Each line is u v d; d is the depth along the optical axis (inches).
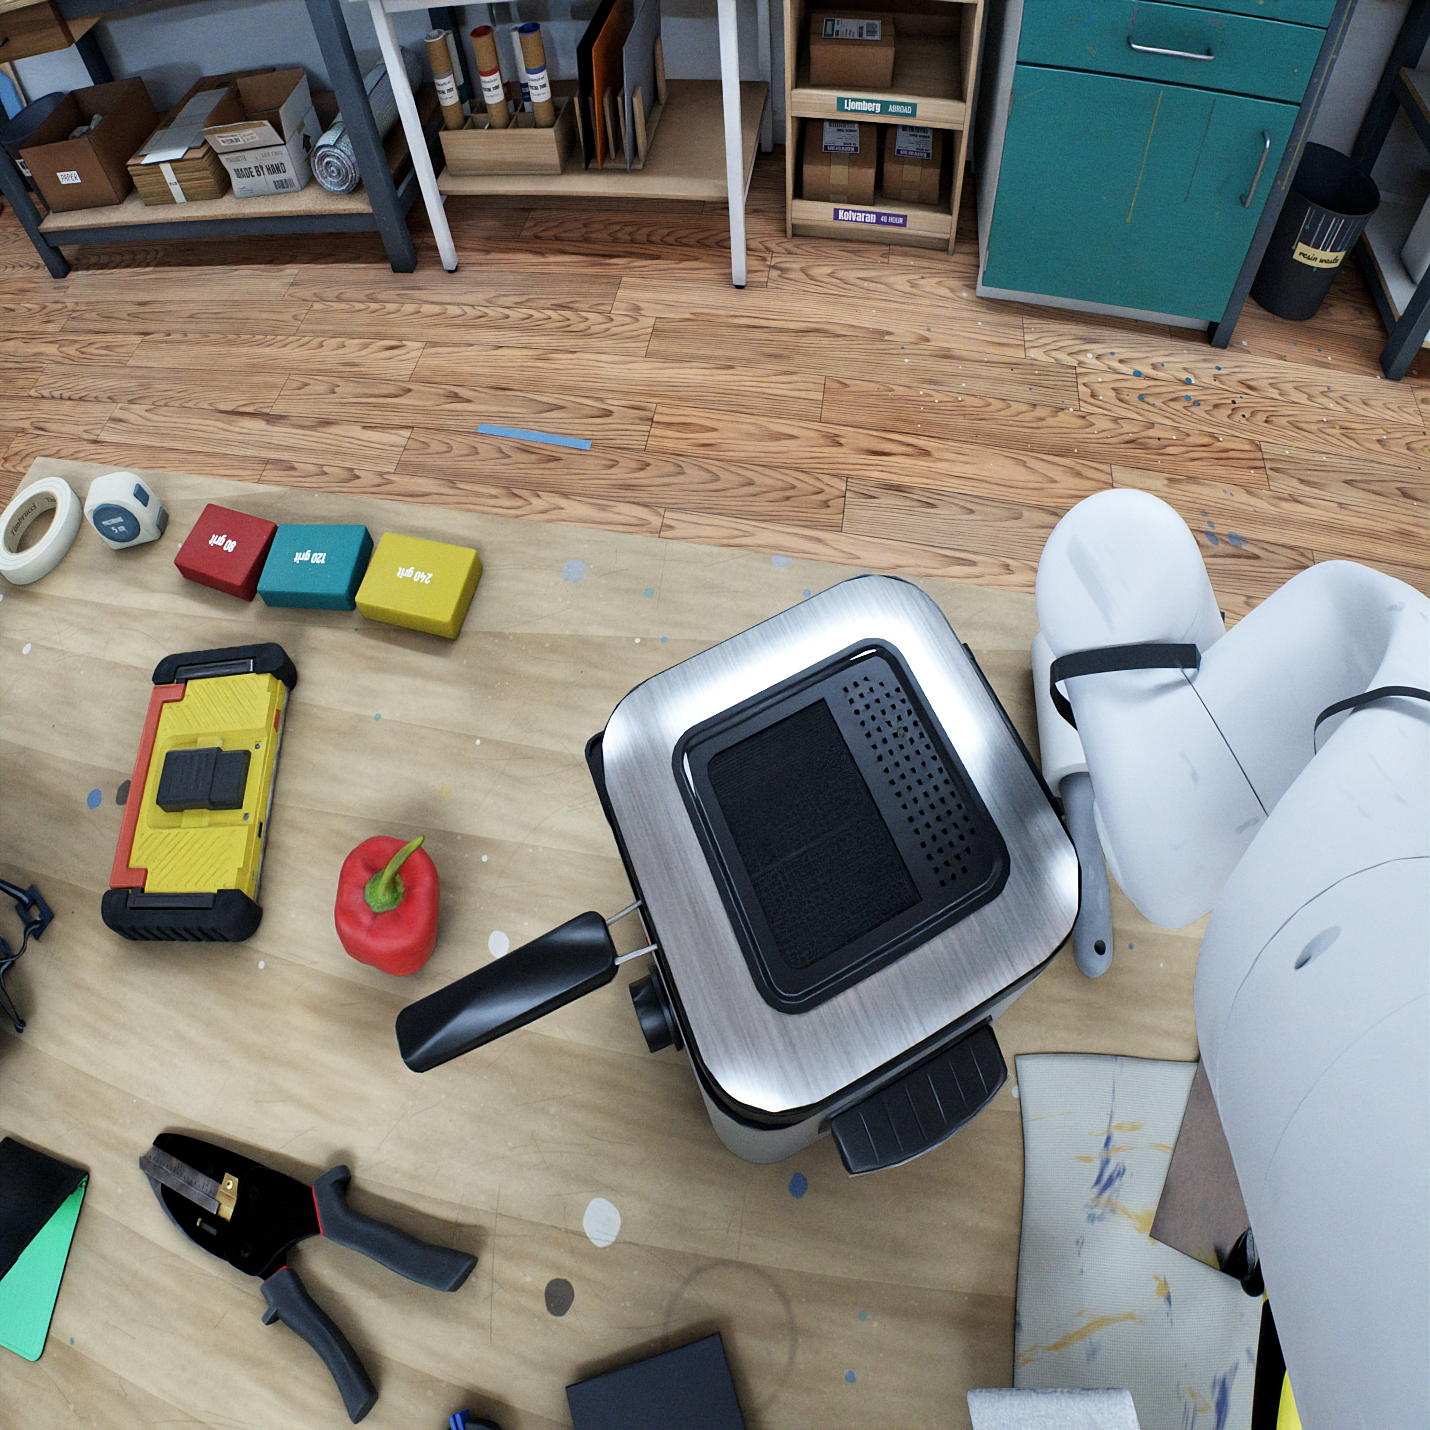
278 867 26.24
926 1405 16.89
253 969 24.62
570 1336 18.79
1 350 107.21
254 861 25.84
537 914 24.49
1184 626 12.27
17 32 82.96
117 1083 23.17
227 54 110.11
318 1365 18.91
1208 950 7.34
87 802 28.35
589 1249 19.80
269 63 109.98
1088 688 12.95
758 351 83.32
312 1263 20.23
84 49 110.54
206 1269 20.31
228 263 106.35
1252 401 72.19
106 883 26.65
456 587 29.49
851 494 73.21
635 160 86.91
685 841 16.42
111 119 101.03
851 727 17.15
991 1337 17.37
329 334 94.69
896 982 14.50
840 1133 15.73
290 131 92.90
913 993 14.36
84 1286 20.21
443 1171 21.18
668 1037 20.21
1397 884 5.55
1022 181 70.89
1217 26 55.99
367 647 30.01
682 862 16.22
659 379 83.19
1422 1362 3.08
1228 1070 6.27
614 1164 20.80
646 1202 20.22
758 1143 16.47
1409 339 67.57
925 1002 14.24
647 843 16.51
